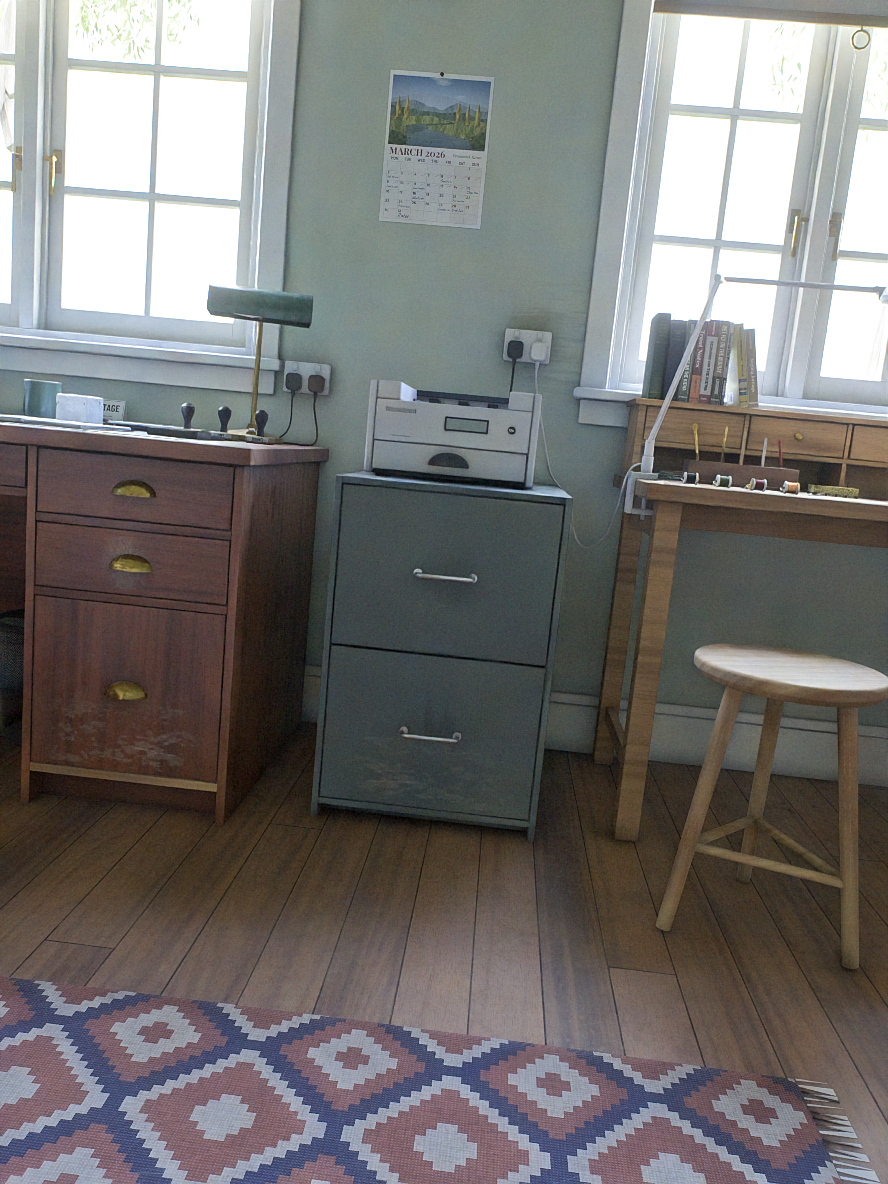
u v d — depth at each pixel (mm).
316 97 2316
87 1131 1026
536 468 2420
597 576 2453
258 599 1932
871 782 2472
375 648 1881
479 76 2282
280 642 2178
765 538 2408
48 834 1737
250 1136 1041
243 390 2427
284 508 2079
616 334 2384
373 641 1866
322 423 2440
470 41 2272
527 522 1809
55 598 1793
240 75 2397
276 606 2100
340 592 1855
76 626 1799
